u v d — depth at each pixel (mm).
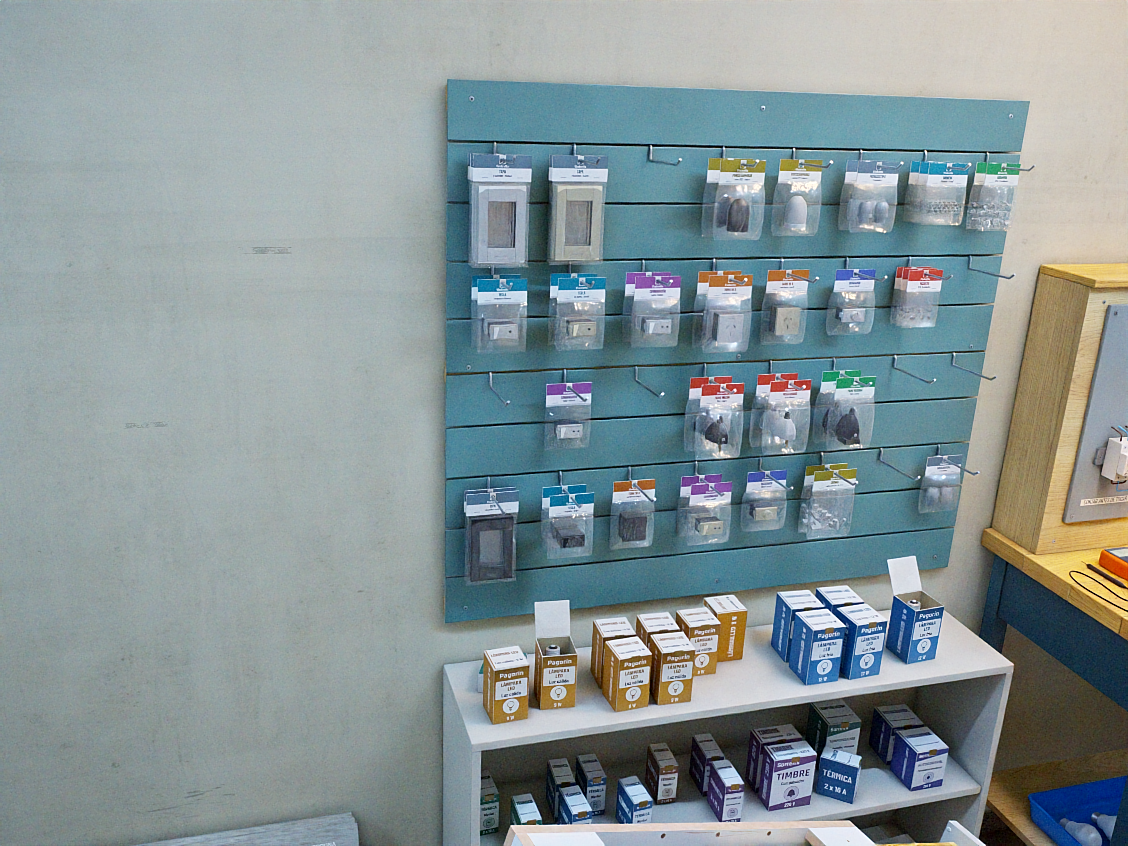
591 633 2174
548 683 1940
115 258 1678
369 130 1727
